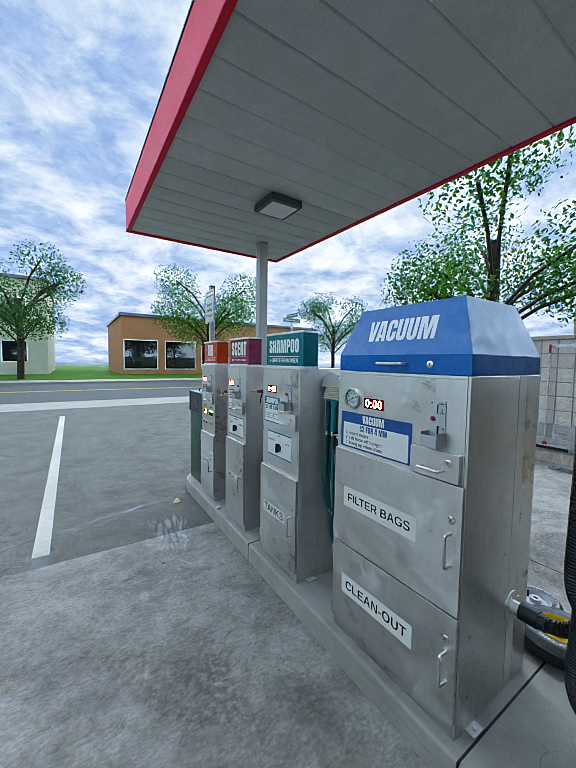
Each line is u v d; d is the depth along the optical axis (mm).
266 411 2151
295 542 1881
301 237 3613
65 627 1712
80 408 9227
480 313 1144
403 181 2467
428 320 1214
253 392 2436
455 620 1089
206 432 3092
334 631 1565
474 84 1604
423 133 1950
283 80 1597
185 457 4735
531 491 1336
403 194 2657
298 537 1887
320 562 1989
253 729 1251
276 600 1929
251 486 2473
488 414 1112
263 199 2740
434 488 1142
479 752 1085
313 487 1925
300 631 1710
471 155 2150
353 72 1549
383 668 1369
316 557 1969
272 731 1245
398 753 1181
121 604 1878
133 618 1778
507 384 1172
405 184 2508
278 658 1552
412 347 1235
